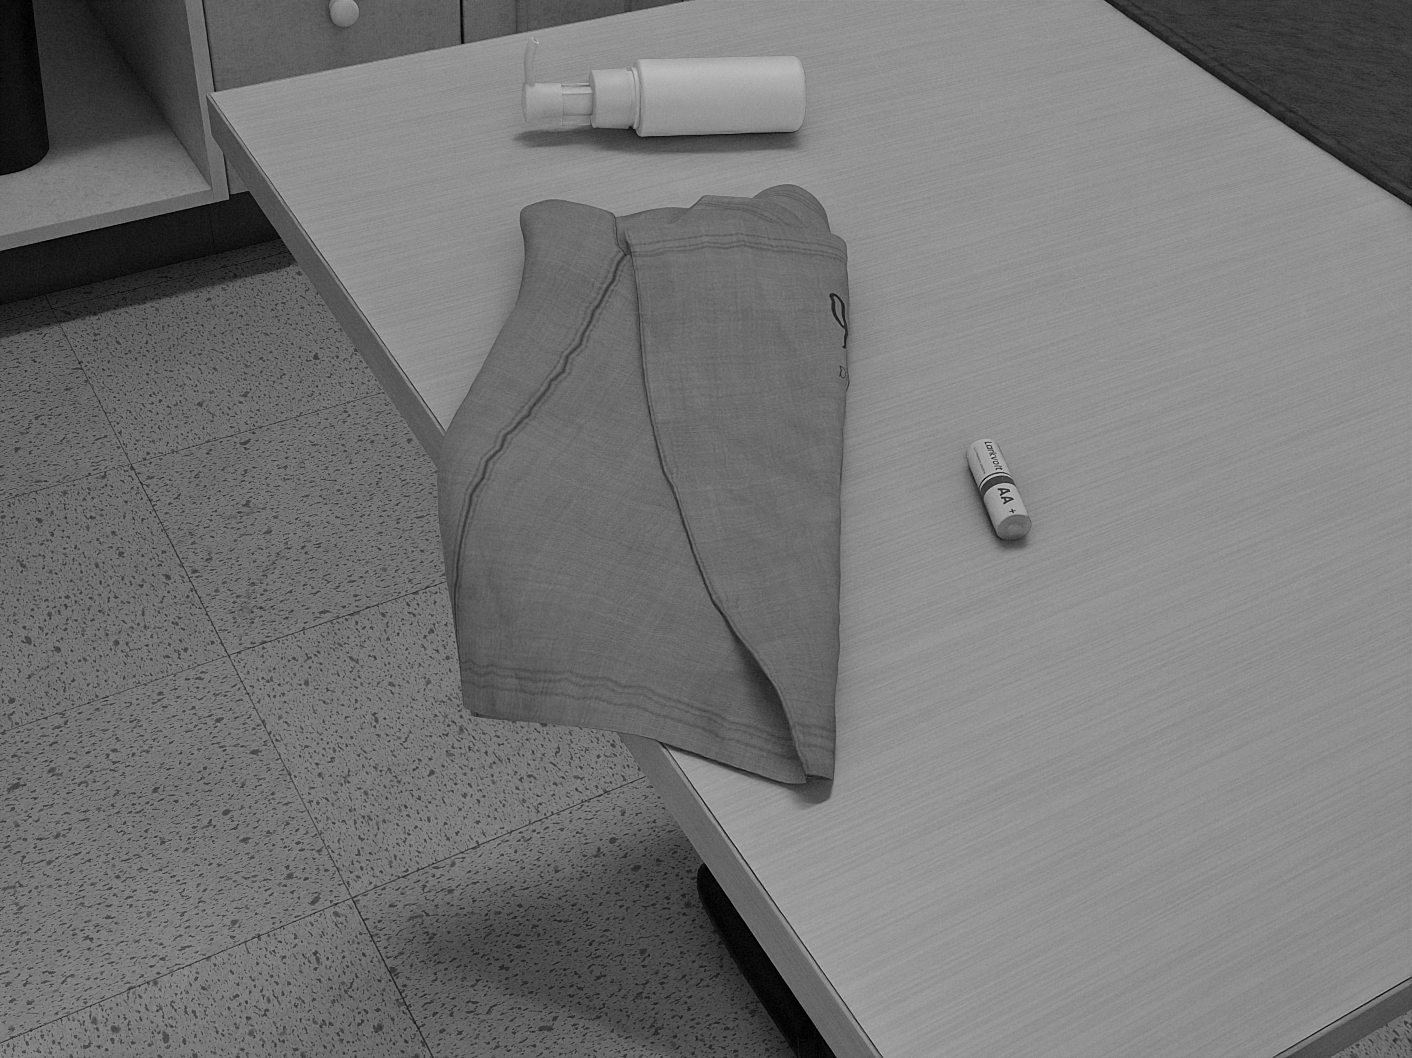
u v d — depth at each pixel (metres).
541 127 0.912
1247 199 0.909
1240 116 0.977
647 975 1.366
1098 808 0.595
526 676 0.646
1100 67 1.009
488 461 0.694
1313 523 0.716
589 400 0.733
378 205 0.845
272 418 1.842
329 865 1.422
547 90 0.885
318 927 1.377
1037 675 0.640
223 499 1.742
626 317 0.752
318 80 0.932
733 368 0.747
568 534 0.670
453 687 1.577
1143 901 0.567
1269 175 0.929
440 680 1.582
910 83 0.978
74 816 1.440
